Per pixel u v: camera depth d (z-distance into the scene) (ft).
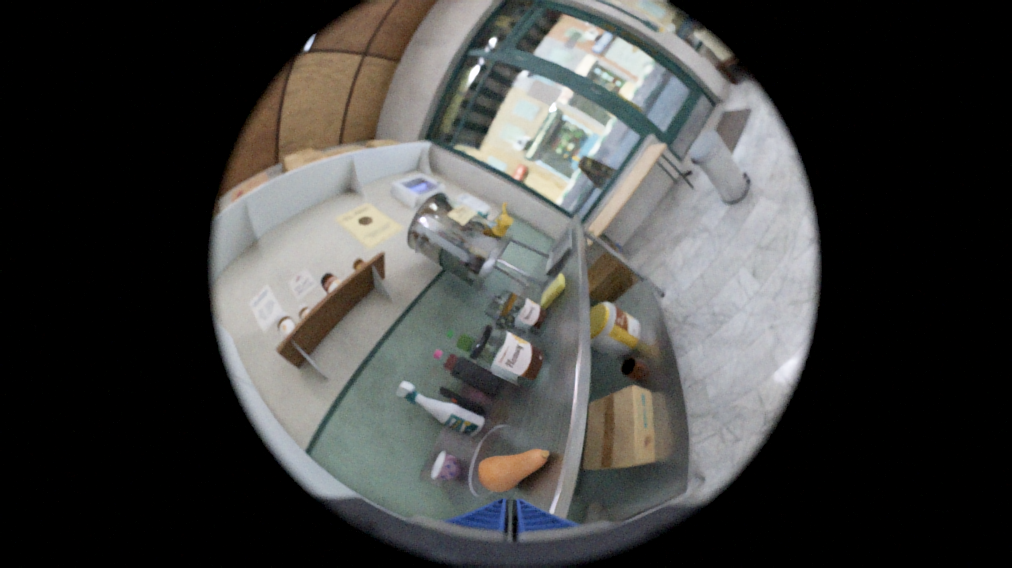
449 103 5.527
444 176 6.148
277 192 1.384
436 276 3.150
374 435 1.131
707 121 2.760
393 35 2.177
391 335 2.097
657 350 2.040
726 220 2.075
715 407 1.003
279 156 1.940
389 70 3.602
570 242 2.319
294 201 1.917
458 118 8.399
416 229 2.464
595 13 1.728
